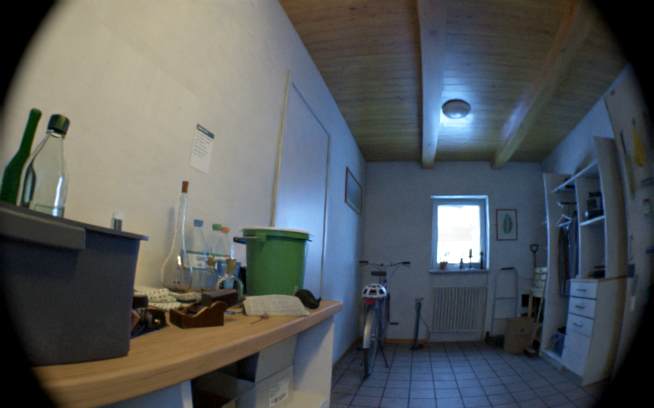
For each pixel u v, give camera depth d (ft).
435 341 12.060
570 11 3.368
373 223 13.591
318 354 2.915
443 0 4.133
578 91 5.971
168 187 2.751
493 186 12.351
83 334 0.561
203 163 3.283
